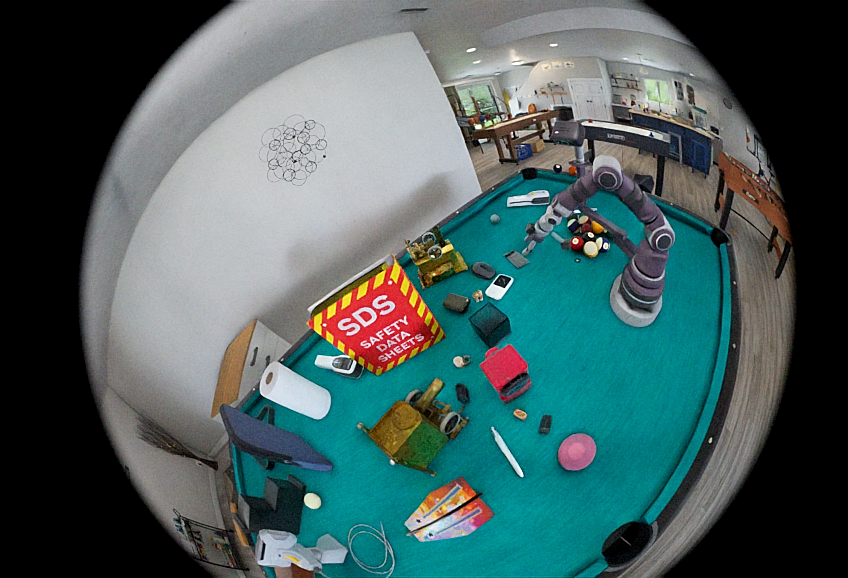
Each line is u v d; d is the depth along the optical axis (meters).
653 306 0.384
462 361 0.566
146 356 0.634
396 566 0.223
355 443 0.517
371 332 0.535
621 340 0.424
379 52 0.985
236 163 0.906
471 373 0.552
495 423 0.442
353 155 1.448
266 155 1.037
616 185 0.266
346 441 0.529
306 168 1.286
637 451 0.242
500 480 0.345
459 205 2.286
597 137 1.677
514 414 0.410
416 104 1.464
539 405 0.428
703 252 0.377
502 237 0.870
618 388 0.360
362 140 1.419
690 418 0.193
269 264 1.438
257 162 1.018
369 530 0.315
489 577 0.163
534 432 0.392
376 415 0.563
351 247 1.831
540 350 0.515
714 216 0.917
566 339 0.502
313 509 0.374
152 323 0.702
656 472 0.176
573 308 0.547
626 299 0.438
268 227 1.312
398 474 0.424
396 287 0.483
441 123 1.689
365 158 1.517
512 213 0.963
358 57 0.939
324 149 1.290
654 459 0.201
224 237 1.092
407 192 1.887
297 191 1.333
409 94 1.375
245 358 1.081
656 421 0.256
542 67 3.182
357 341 0.535
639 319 0.396
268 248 1.381
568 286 0.598
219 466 1.285
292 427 0.621
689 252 0.420
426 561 0.230
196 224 0.870
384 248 2.029
